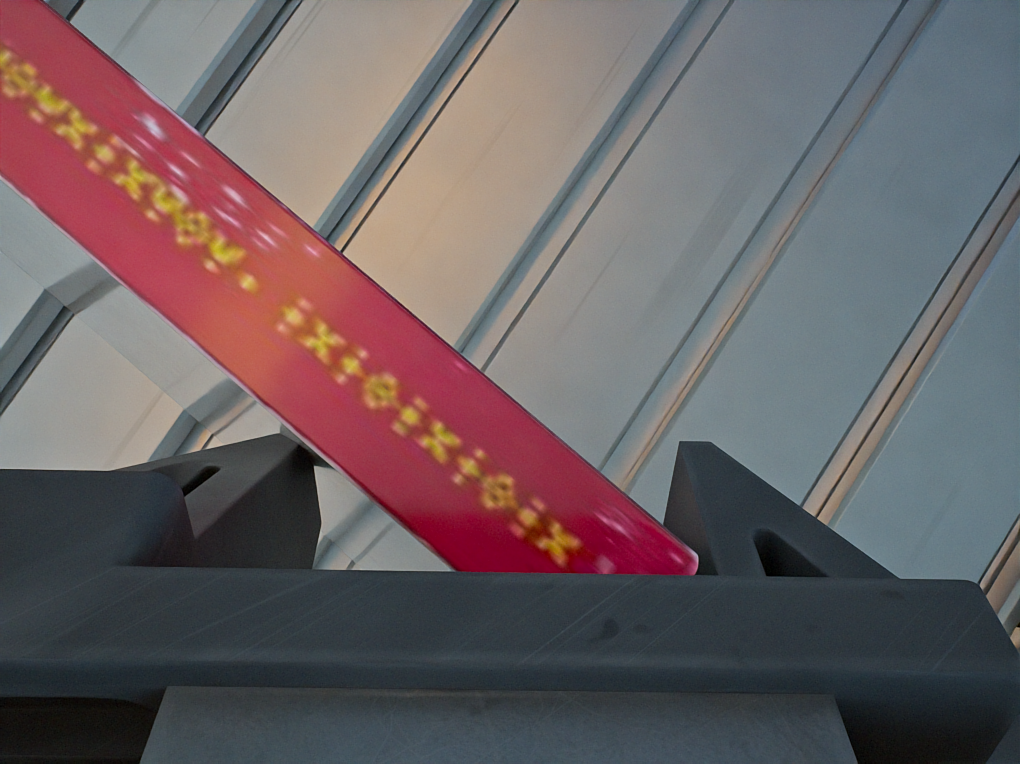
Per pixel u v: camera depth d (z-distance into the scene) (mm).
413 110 245
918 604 54
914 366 240
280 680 50
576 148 236
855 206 235
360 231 233
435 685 51
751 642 51
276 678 50
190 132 91
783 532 95
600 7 239
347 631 51
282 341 89
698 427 229
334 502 134
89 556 55
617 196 234
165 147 90
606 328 231
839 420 229
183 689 50
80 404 227
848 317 232
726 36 239
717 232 234
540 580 55
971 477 228
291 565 99
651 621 52
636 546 87
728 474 103
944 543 226
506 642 51
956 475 228
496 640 51
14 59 91
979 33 240
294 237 90
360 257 232
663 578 55
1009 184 248
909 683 51
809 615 53
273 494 90
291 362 88
